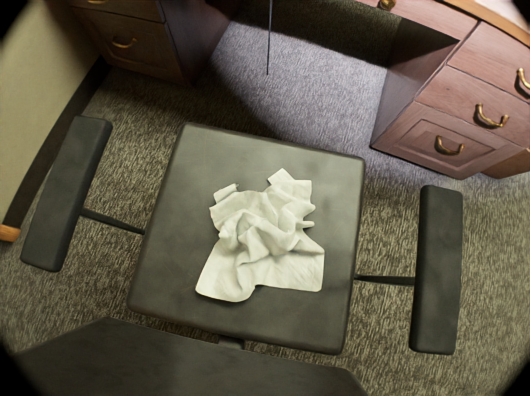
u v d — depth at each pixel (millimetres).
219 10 1144
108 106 1170
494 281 1025
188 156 627
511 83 576
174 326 936
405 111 824
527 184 1159
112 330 349
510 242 1075
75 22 931
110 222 494
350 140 1172
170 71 1056
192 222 585
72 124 405
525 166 965
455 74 629
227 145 639
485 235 1079
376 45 1336
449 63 608
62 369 225
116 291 958
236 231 548
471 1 443
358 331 958
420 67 788
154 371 276
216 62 1258
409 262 1035
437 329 343
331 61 1289
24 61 788
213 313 535
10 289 929
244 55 1276
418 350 337
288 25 1344
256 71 1252
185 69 1062
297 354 928
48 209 365
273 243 509
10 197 918
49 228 358
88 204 1043
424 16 533
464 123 770
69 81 1023
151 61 1031
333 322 540
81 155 390
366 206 1092
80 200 380
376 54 1318
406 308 986
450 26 528
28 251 347
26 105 867
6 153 847
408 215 1089
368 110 1220
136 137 1133
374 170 1137
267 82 1237
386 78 1246
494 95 632
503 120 674
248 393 275
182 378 276
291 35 1325
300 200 558
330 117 1200
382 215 1084
